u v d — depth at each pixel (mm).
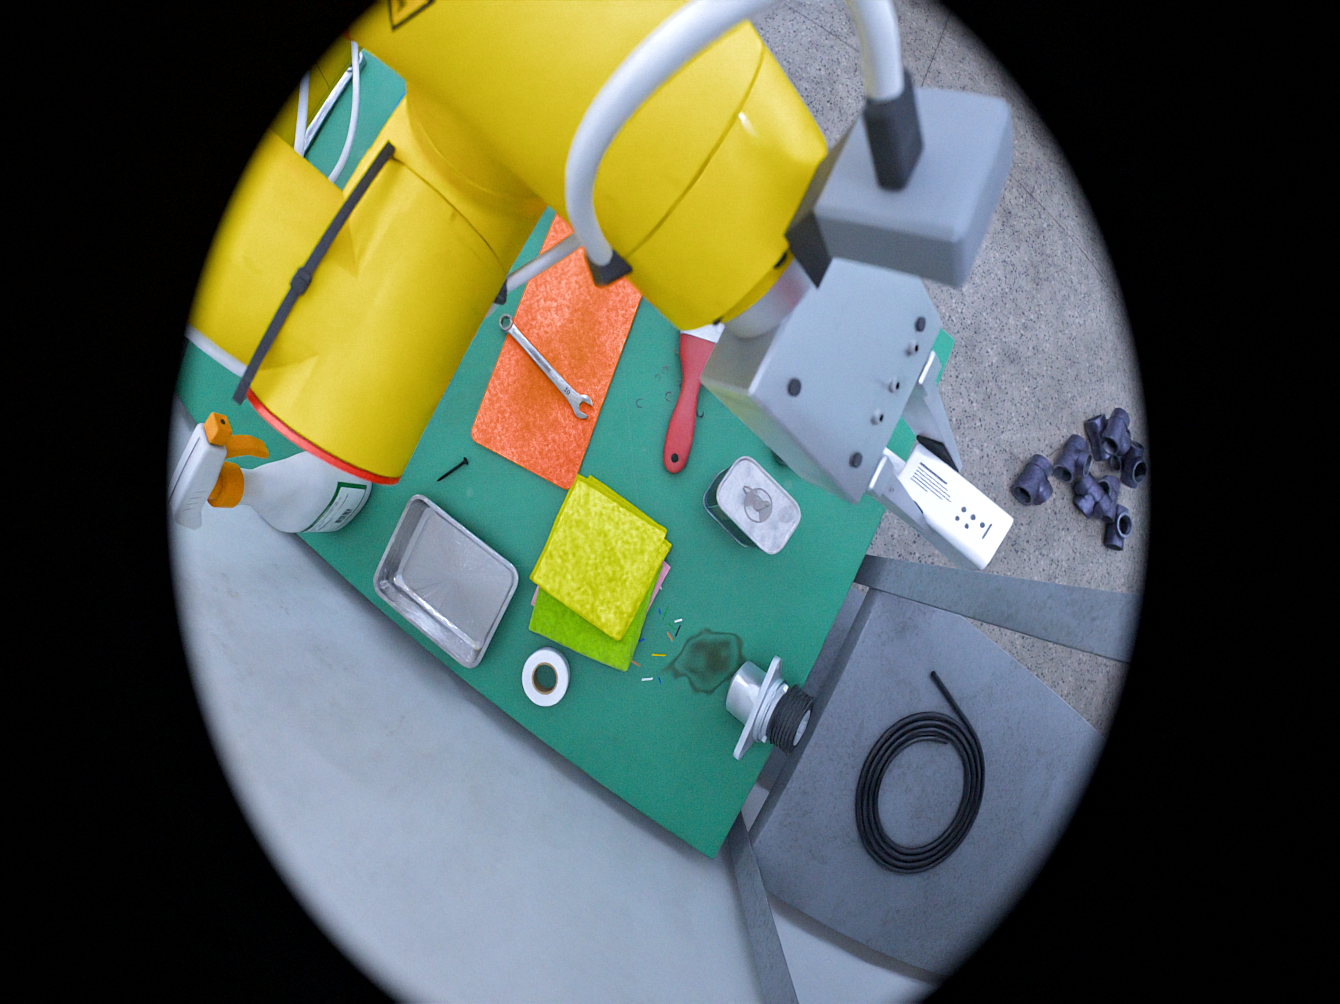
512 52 93
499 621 453
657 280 141
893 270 98
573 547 465
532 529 487
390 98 509
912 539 1290
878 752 475
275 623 372
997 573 1287
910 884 471
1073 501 1290
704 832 474
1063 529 1295
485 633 480
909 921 469
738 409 191
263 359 144
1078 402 1314
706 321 149
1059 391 1315
